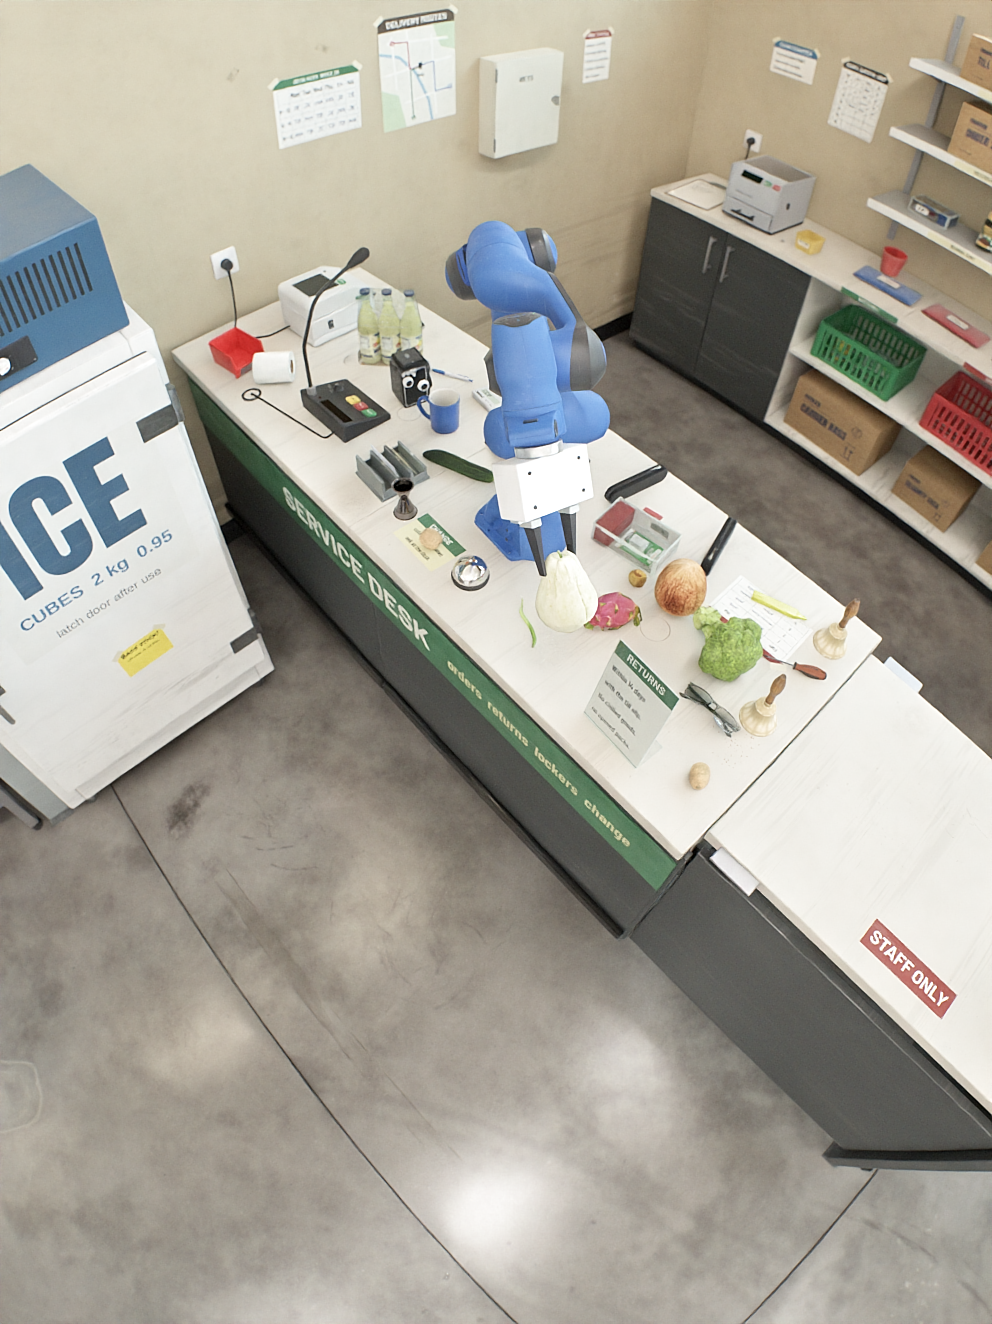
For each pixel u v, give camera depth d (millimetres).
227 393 2010
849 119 2448
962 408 2778
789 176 2708
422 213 2455
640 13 2347
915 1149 1329
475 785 2136
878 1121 1401
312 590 2442
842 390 3022
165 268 1953
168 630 1918
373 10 1763
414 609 1764
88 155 1558
